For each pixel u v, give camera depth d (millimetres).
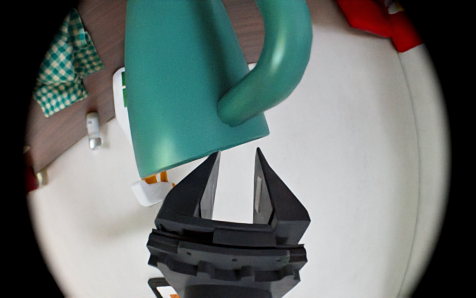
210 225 67
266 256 57
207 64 72
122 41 140
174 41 67
